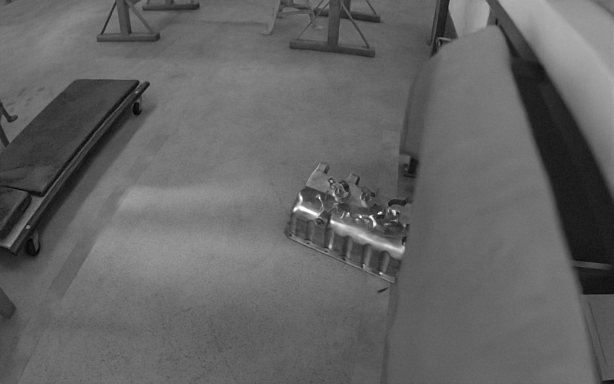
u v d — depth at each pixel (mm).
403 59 2054
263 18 2436
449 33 938
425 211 257
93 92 1525
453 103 250
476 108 229
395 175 1369
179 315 957
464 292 167
